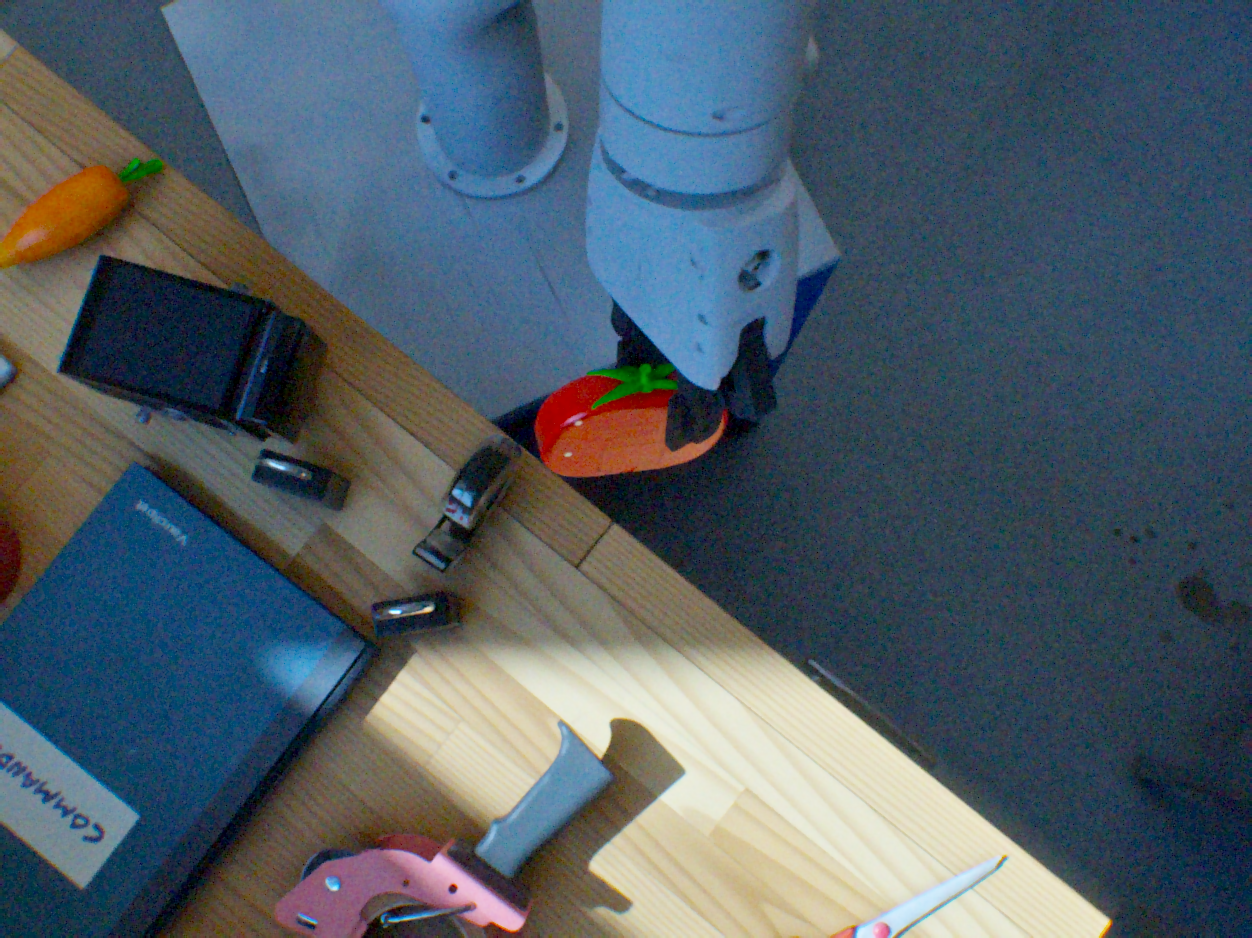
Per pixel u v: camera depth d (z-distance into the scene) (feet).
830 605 5.371
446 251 3.246
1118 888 5.195
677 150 1.431
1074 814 5.241
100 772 2.631
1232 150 5.685
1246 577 5.391
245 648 2.671
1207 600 5.376
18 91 2.940
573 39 3.335
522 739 2.716
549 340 3.211
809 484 5.450
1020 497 5.443
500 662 2.741
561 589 2.765
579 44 3.333
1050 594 5.379
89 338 2.490
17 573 2.754
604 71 1.443
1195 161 5.677
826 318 5.562
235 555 2.701
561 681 2.735
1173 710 5.306
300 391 2.613
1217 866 5.208
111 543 2.704
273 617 2.681
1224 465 5.465
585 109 3.306
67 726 2.646
